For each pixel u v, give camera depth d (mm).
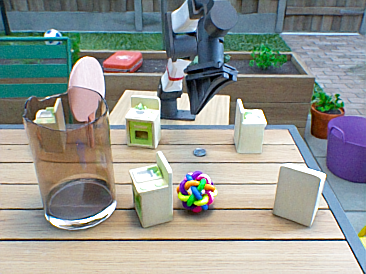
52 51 1532
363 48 4414
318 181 738
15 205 853
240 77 2213
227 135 1135
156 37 4774
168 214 799
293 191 778
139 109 1061
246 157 1030
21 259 718
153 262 713
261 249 743
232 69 819
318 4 4798
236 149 1061
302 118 2336
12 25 5011
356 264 711
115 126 1181
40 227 792
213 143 1095
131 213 831
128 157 1027
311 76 2212
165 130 1161
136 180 773
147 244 753
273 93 2258
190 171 972
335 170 2187
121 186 916
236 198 878
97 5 4890
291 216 807
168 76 1215
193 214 829
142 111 1057
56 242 757
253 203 863
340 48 4409
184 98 1538
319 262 715
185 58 1117
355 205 1975
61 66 1537
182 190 812
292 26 4947
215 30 763
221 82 826
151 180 778
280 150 1062
